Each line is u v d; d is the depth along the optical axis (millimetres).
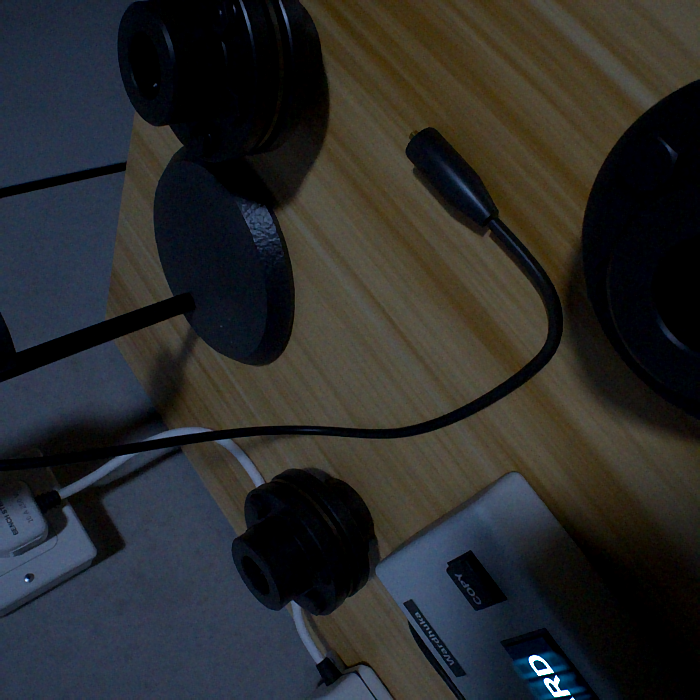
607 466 194
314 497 281
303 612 408
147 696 377
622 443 187
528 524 204
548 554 200
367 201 227
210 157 216
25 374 454
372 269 238
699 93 102
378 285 239
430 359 234
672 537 185
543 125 168
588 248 128
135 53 196
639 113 149
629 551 199
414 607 247
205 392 389
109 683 372
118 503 433
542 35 159
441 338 226
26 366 269
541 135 170
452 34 177
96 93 639
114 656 381
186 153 288
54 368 466
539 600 194
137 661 385
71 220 543
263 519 296
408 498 276
